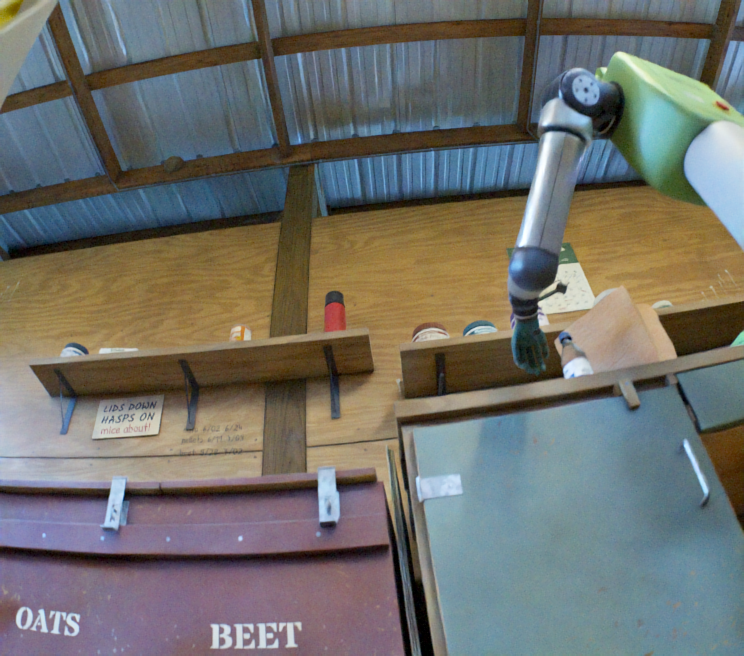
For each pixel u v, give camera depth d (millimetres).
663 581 809
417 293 2248
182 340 2057
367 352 1890
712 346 1985
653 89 1014
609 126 1123
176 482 992
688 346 1953
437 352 1745
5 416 1726
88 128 2580
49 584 809
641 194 2761
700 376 1135
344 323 1983
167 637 773
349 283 2295
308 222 2610
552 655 730
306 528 941
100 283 2307
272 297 2238
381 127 3181
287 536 927
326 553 923
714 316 1871
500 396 1117
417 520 938
